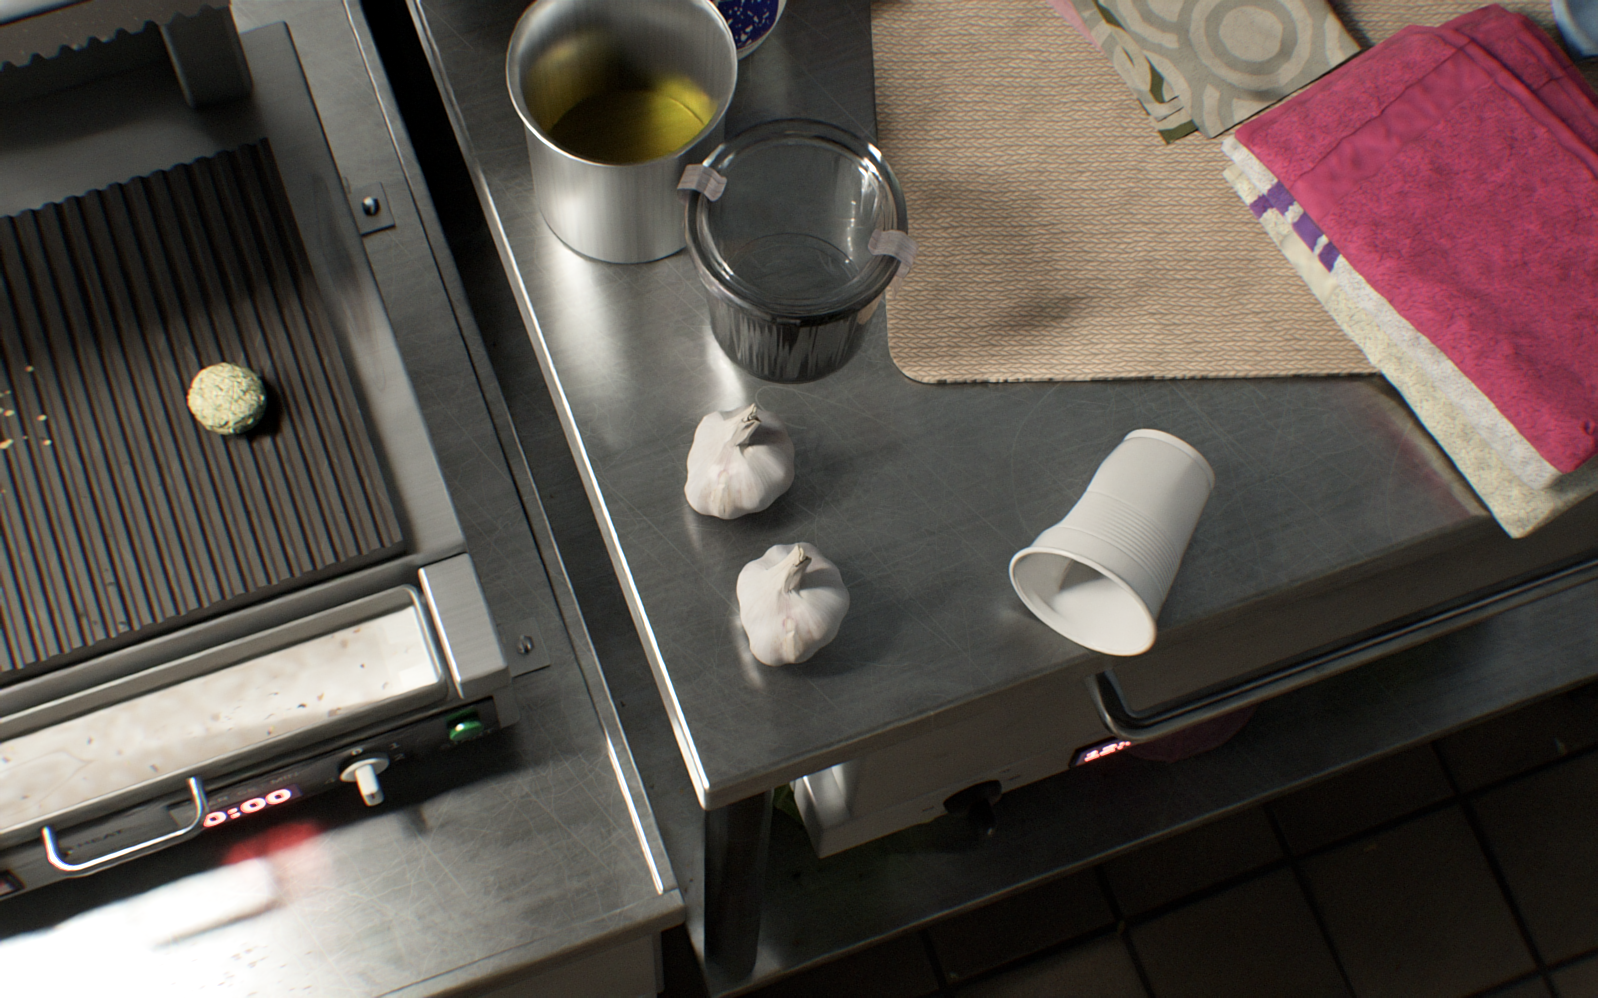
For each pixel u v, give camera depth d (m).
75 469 1.388
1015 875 1.958
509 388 2.095
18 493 1.384
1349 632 1.573
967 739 1.463
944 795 1.574
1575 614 2.054
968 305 1.355
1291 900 2.163
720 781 1.259
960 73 1.408
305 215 1.473
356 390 1.433
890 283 1.271
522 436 2.080
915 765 1.475
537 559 1.553
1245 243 1.374
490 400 1.584
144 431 1.398
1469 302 1.306
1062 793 1.984
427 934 1.465
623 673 2.008
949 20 1.420
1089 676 1.400
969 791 1.576
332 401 1.408
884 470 1.323
